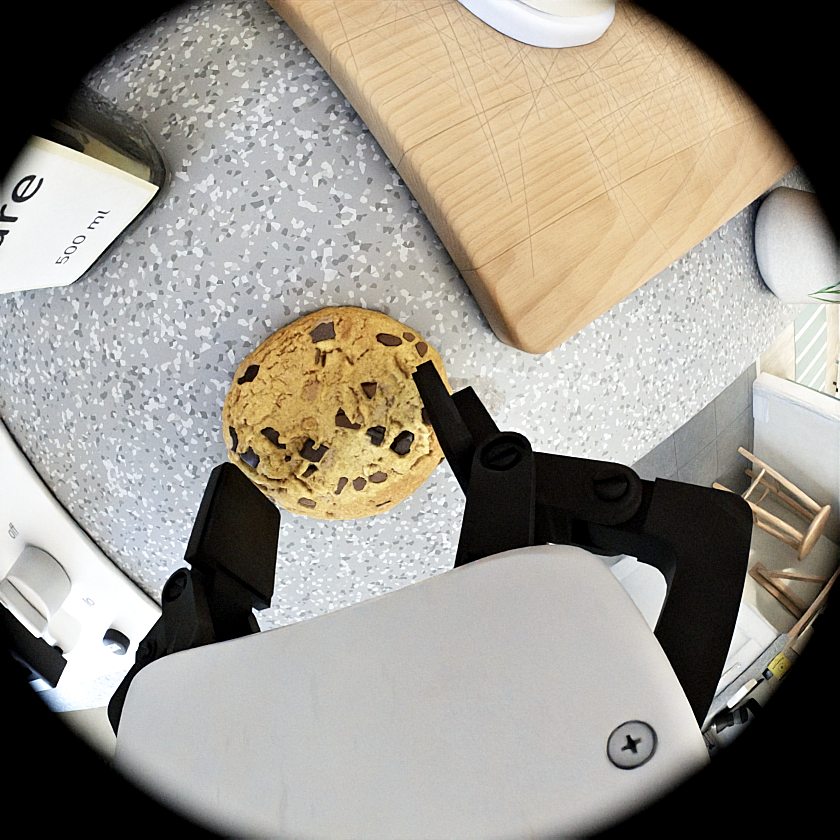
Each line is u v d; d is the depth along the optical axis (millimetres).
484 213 102
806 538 974
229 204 107
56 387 113
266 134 101
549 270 112
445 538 168
